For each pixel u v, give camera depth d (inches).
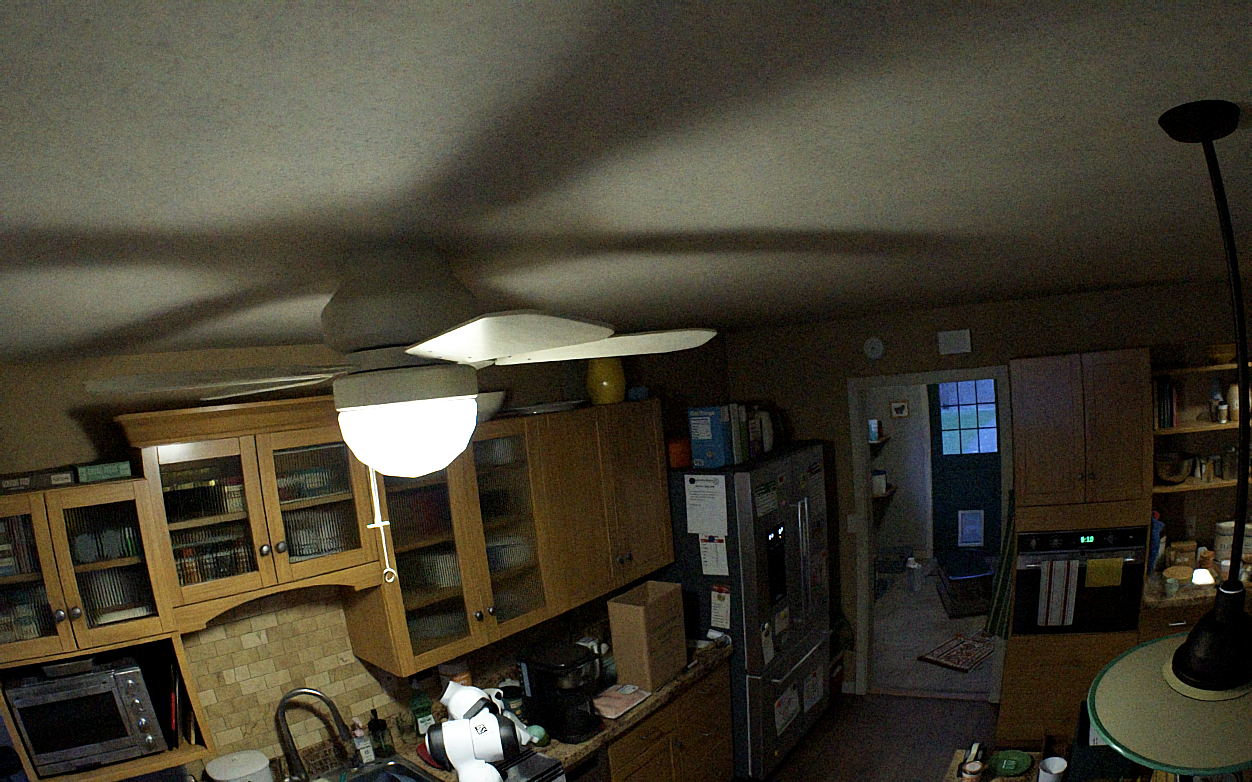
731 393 174.40
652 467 122.74
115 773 41.57
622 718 93.88
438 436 37.83
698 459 128.16
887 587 232.50
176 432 57.77
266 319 57.21
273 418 67.38
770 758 120.05
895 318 146.08
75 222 20.04
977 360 134.51
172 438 57.65
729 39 16.69
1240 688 15.70
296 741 75.28
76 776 38.11
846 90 20.47
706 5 14.71
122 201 19.84
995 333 131.39
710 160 28.13
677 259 53.58
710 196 34.42
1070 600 99.35
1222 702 15.88
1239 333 18.09
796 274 68.37
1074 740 54.52
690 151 26.71
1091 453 99.46
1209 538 97.86
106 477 52.37
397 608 78.11
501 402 98.47
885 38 16.35
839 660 154.88
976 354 134.57
